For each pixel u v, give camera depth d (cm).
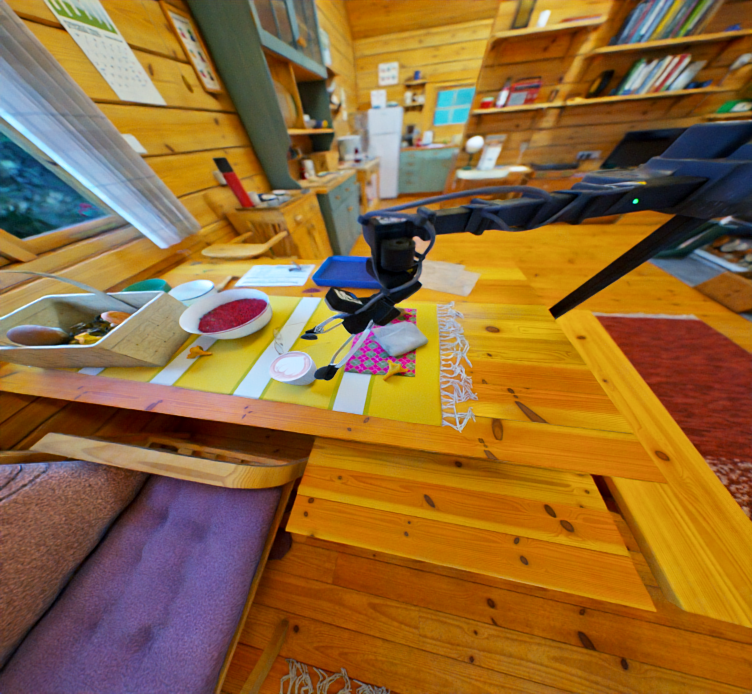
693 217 33.1
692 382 105.2
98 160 62.1
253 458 66.4
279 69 121.4
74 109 56.0
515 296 63.0
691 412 95.0
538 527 45.0
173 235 81.8
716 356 115.0
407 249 22.1
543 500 48.1
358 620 60.5
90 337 47.8
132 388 47.4
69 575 45.3
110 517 50.0
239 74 104.4
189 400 44.2
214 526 49.4
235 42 95.5
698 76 172.0
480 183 261.6
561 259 204.4
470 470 53.1
